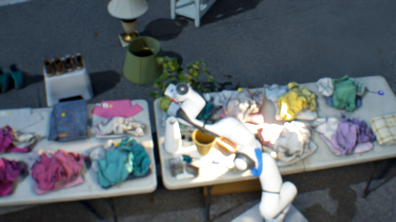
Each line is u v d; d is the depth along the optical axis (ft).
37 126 10.603
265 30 17.296
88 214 11.227
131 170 9.559
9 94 13.916
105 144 10.113
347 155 10.745
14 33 16.062
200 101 8.530
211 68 15.558
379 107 11.975
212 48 16.312
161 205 11.632
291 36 17.156
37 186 9.309
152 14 17.484
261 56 16.203
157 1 18.123
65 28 16.489
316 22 17.918
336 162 10.585
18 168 9.539
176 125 9.971
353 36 17.457
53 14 17.036
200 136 10.462
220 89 14.872
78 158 9.915
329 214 11.809
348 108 11.664
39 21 16.669
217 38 16.737
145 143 10.550
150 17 17.339
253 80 15.294
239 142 8.369
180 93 8.391
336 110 11.788
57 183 9.481
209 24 17.300
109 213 11.313
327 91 11.947
